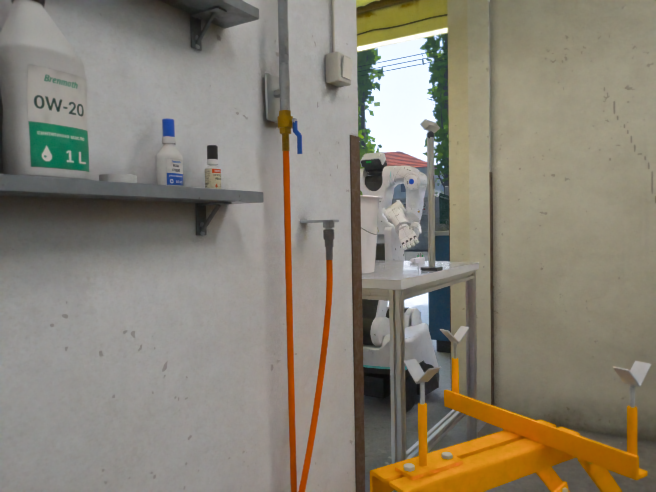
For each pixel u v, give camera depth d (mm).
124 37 875
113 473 860
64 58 700
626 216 2391
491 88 2673
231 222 1090
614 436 2433
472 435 2335
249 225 1137
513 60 2613
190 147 996
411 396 2814
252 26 1143
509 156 2641
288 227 1177
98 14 835
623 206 2395
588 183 2464
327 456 1400
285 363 1245
